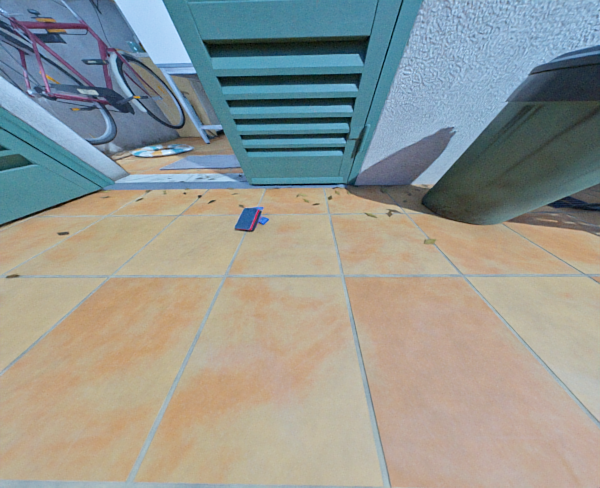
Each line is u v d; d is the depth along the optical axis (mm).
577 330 278
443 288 344
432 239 463
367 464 178
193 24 342
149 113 1398
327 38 364
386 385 227
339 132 549
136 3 908
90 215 601
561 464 176
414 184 812
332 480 171
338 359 252
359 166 679
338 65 399
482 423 199
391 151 617
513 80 426
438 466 176
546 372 236
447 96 458
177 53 1084
